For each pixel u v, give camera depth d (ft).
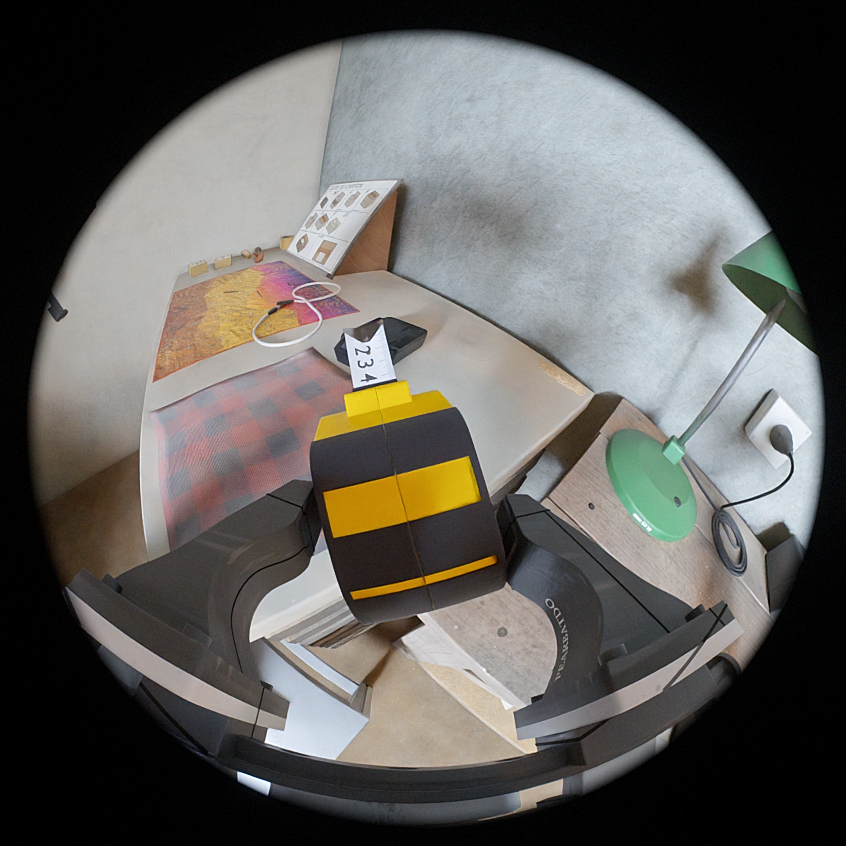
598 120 0.631
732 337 0.718
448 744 1.511
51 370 1.293
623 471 0.835
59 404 1.548
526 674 0.420
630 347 1.248
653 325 1.084
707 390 0.934
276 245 3.162
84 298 1.348
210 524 0.596
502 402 1.176
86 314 1.470
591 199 0.990
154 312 2.362
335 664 2.067
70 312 1.257
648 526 0.704
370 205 1.804
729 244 0.531
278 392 1.005
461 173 1.473
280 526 0.215
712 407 0.637
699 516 0.786
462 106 1.072
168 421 0.793
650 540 0.696
